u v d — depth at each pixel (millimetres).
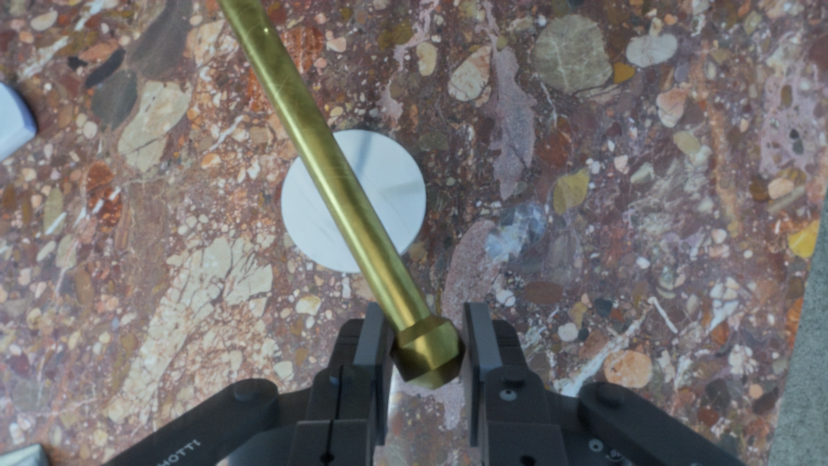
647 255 437
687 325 428
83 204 456
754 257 435
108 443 426
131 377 433
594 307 432
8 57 478
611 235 441
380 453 420
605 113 456
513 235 443
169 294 443
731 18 466
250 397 106
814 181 443
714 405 419
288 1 479
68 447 426
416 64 467
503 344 137
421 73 465
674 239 439
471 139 456
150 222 452
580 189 447
